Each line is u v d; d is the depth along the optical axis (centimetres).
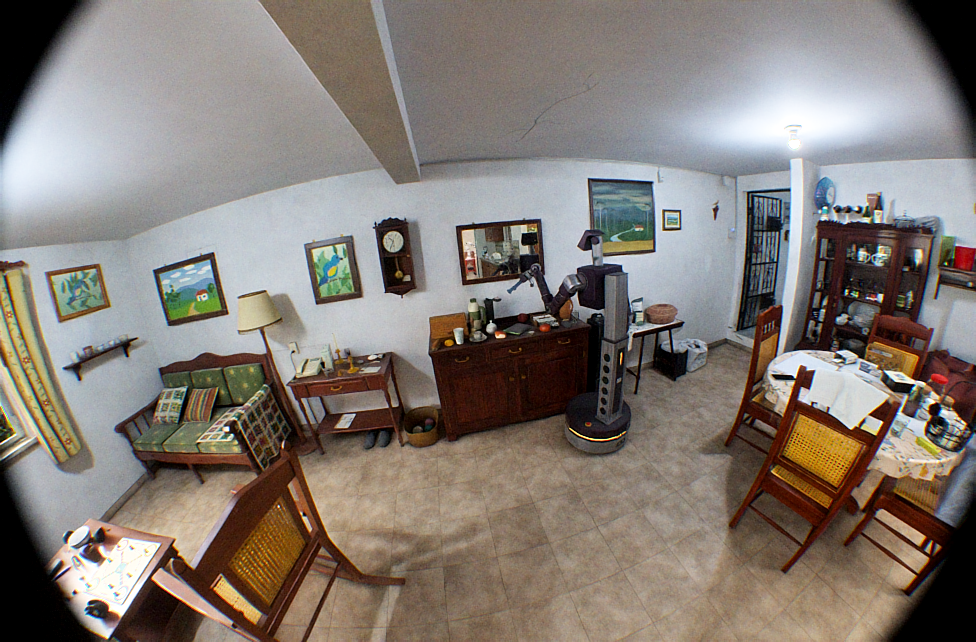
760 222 288.9
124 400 134.9
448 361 201.2
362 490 168.9
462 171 209.3
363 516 147.2
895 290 98.5
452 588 104.1
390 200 204.1
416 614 90.1
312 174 171.1
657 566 99.3
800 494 74.6
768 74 63.0
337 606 88.9
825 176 155.7
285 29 32.9
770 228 276.5
